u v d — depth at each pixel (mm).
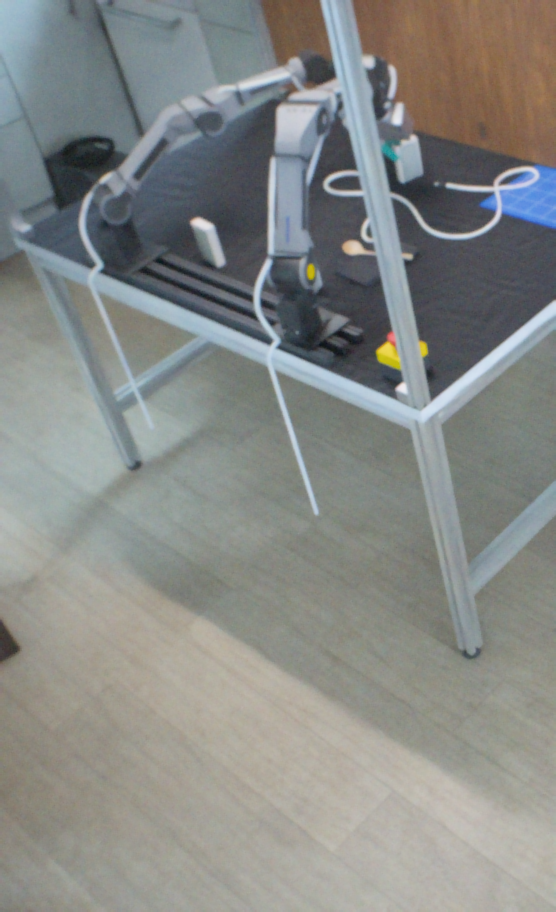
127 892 2211
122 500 3076
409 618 2667
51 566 2910
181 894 2197
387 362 2090
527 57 2524
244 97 2431
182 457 3189
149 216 2681
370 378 2125
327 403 3311
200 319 2343
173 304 2382
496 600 2684
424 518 2914
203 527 2966
